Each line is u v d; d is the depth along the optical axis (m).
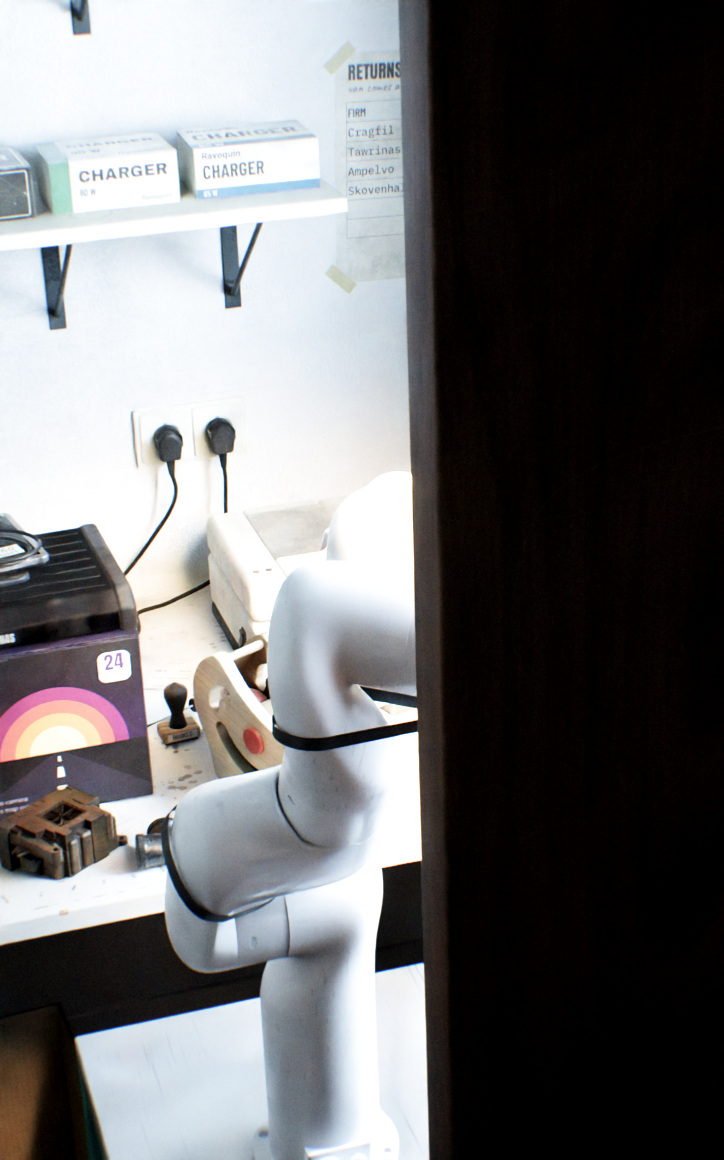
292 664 1.362
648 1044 1.054
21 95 2.418
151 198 2.336
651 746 0.977
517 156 0.835
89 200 2.315
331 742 1.377
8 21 2.379
